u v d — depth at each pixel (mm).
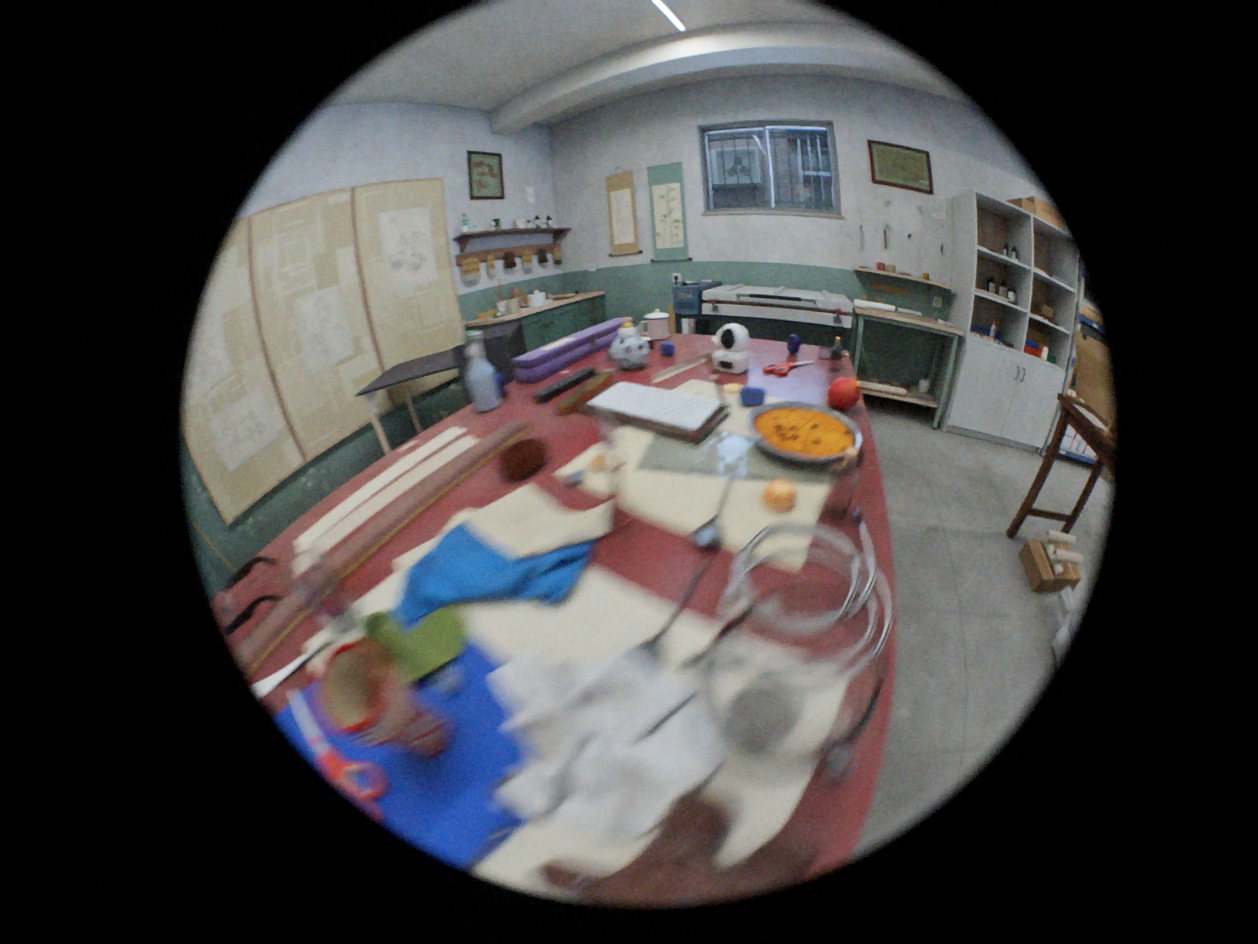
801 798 130
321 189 970
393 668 160
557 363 1025
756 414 616
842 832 88
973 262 1324
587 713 216
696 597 326
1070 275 777
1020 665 474
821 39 736
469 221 2185
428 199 1731
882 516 386
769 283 2562
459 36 655
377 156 1216
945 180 1329
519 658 260
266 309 926
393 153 1314
